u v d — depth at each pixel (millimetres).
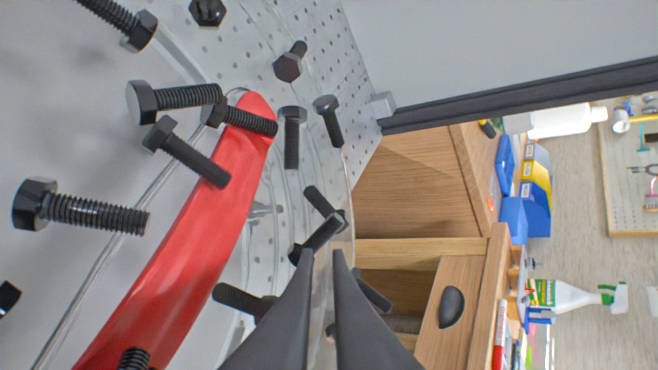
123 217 111
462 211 1039
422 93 605
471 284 841
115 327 119
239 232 159
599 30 472
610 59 485
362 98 600
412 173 1029
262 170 181
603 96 484
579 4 464
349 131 560
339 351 88
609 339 1116
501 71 542
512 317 825
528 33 502
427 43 558
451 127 905
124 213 111
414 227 1139
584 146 1795
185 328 136
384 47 585
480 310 759
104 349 117
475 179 961
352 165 559
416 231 1145
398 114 612
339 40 560
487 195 1039
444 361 731
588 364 1087
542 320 938
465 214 1041
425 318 820
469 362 688
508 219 1101
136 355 118
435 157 974
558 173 1723
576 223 1476
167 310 131
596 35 476
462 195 1009
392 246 1031
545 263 1392
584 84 484
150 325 127
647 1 439
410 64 585
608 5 454
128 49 138
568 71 510
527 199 1364
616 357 1074
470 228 1062
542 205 1468
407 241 1024
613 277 1255
